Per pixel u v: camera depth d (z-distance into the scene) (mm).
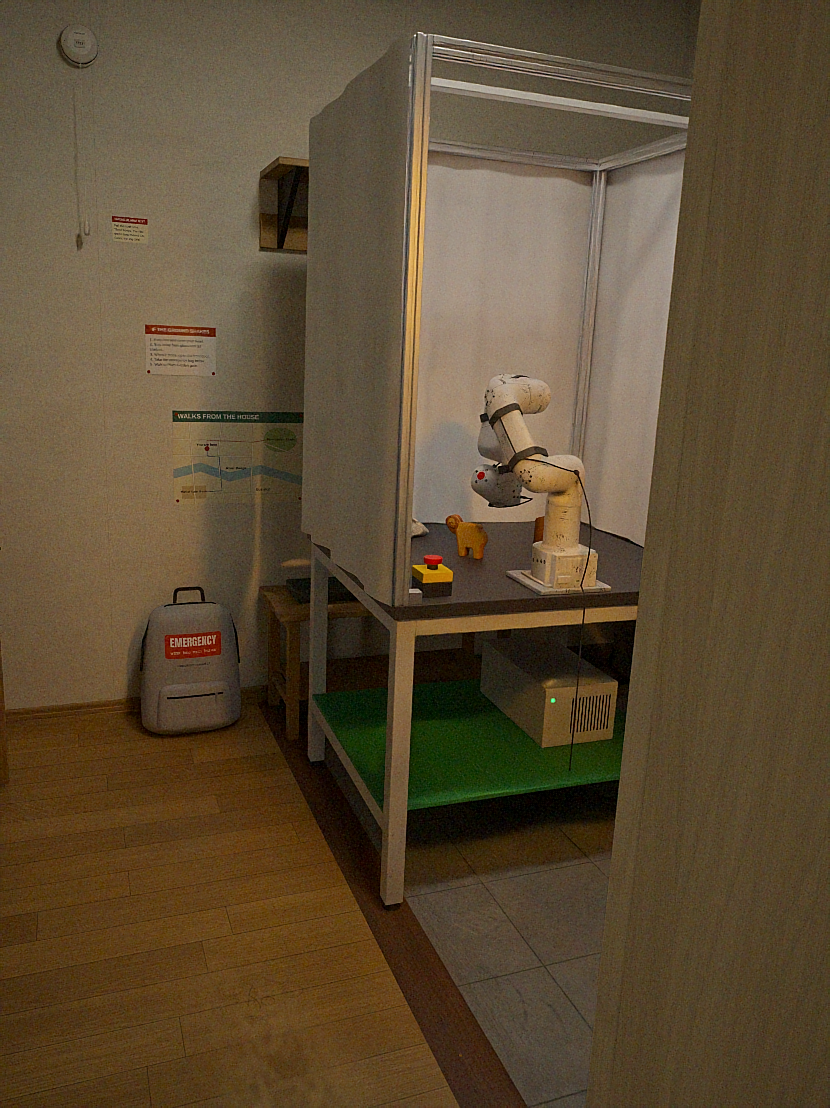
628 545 2457
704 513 299
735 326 282
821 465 252
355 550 2001
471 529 2215
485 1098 1488
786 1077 274
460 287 2504
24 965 1754
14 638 2737
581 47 2955
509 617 1899
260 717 2947
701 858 308
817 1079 262
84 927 1873
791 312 260
